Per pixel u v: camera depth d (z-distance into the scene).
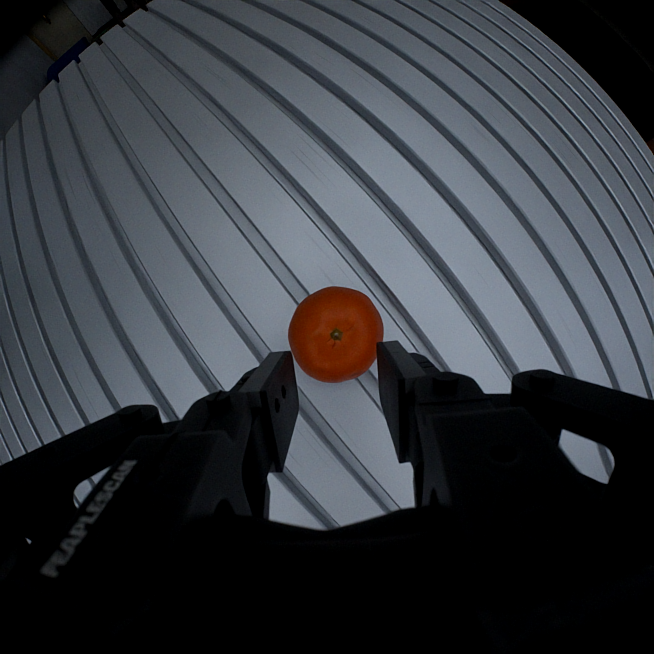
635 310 0.172
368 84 0.185
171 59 0.194
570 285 0.177
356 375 0.155
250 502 0.052
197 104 0.190
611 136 0.178
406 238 0.181
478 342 0.178
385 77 0.186
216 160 0.188
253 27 0.191
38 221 0.204
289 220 0.184
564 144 0.177
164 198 0.189
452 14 0.189
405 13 0.186
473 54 0.182
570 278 0.176
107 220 0.192
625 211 0.173
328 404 0.181
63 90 0.202
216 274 0.186
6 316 0.195
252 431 0.055
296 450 0.181
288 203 0.185
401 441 0.064
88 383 0.188
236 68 0.203
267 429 0.064
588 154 0.176
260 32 0.191
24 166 0.204
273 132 0.187
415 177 0.182
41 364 0.191
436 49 0.189
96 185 0.204
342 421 0.180
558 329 0.175
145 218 0.189
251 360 0.183
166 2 0.200
